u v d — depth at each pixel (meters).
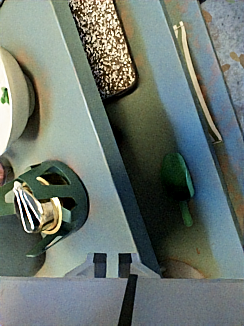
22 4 0.287
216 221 0.563
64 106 0.284
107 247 0.296
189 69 0.806
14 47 0.313
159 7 0.528
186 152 0.568
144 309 0.112
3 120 0.337
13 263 0.321
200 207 0.579
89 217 0.303
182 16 0.842
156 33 0.545
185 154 0.571
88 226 0.308
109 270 0.304
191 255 0.622
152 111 0.595
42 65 0.290
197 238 0.601
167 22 0.528
